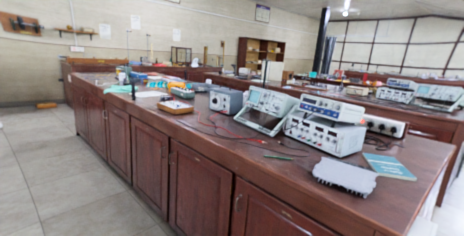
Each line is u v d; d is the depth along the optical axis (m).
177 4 6.386
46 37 4.756
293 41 10.418
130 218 1.991
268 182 1.093
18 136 3.426
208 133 1.436
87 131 3.100
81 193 2.267
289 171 1.053
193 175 1.500
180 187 1.631
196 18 6.870
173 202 1.729
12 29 4.478
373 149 1.397
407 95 2.977
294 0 7.796
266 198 1.096
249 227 1.199
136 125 2.015
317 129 1.319
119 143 2.345
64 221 1.930
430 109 2.757
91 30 5.076
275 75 4.489
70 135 3.556
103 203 2.149
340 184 0.925
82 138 3.481
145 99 2.171
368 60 10.548
